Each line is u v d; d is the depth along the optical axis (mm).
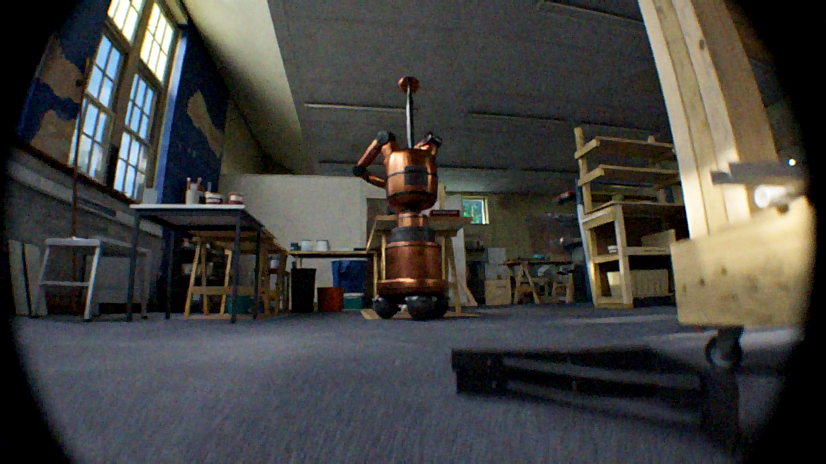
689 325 1152
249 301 3479
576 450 272
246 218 2395
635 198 4169
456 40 4225
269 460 268
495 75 4937
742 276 378
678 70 514
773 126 5170
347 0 3566
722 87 435
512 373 449
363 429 344
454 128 6510
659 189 3503
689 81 493
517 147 7386
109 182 3438
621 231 2893
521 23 3924
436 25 3971
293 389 507
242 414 384
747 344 655
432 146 2556
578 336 1072
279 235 6282
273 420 368
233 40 4661
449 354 816
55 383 437
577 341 956
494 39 4204
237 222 2244
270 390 499
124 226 3483
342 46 4285
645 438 279
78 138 2549
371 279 9566
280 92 5422
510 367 450
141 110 4074
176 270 4585
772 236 334
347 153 7514
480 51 4429
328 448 296
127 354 777
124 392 443
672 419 282
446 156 7778
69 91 2524
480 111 5924
